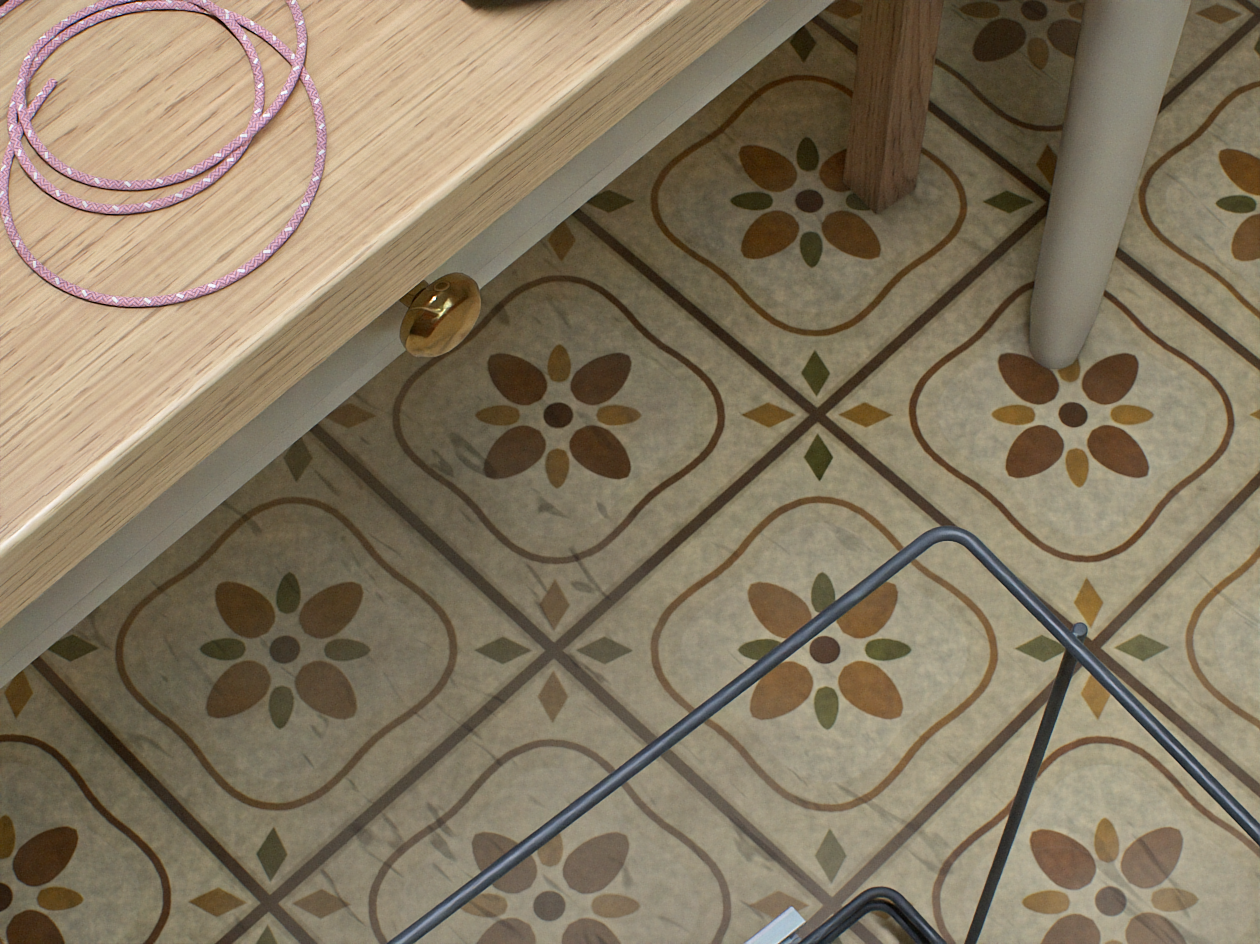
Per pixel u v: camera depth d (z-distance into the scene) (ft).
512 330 5.574
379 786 5.086
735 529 5.345
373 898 4.976
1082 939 4.920
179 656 5.220
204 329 2.702
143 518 3.024
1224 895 4.957
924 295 5.606
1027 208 5.711
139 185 2.777
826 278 5.629
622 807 5.061
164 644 5.233
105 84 2.854
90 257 2.746
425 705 5.167
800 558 5.312
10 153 2.800
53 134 2.823
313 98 2.827
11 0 2.900
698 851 5.017
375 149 2.807
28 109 2.826
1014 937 4.925
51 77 2.860
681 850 5.018
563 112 2.858
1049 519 5.348
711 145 5.796
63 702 5.174
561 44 2.871
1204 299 5.597
